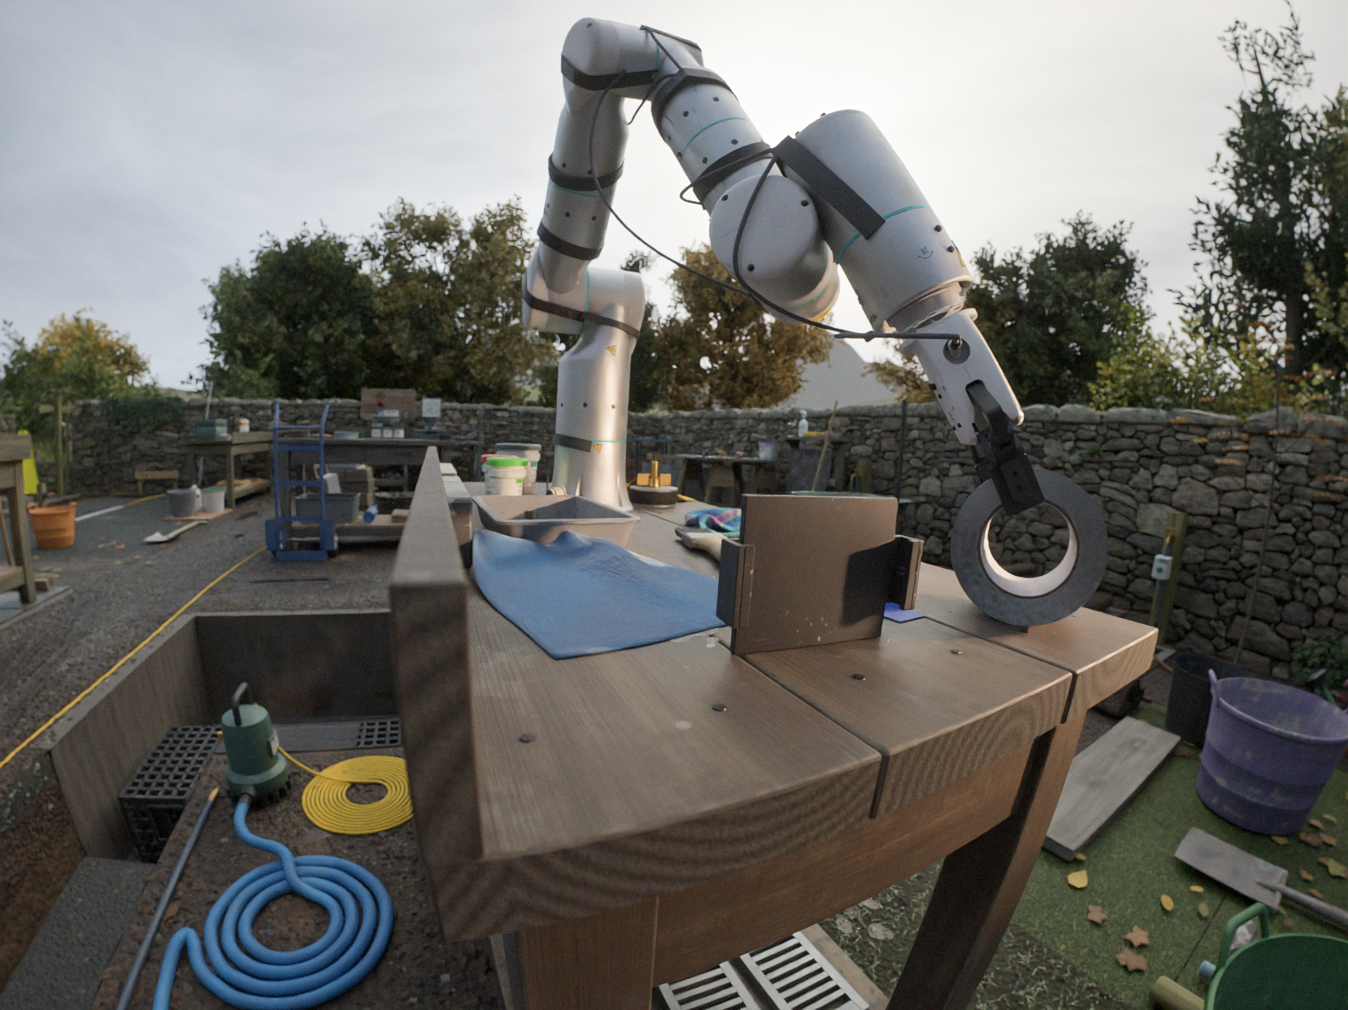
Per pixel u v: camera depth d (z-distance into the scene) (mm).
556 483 905
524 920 152
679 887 177
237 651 2261
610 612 389
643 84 588
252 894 775
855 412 5042
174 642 1905
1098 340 22623
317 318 25582
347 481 5285
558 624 356
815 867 279
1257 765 907
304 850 951
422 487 334
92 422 5661
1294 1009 321
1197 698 1373
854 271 423
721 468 5375
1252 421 2023
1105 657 312
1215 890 765
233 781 1022
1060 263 23703
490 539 495
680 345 33040
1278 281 5053
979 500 397
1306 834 807
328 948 704
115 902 911
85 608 1961
